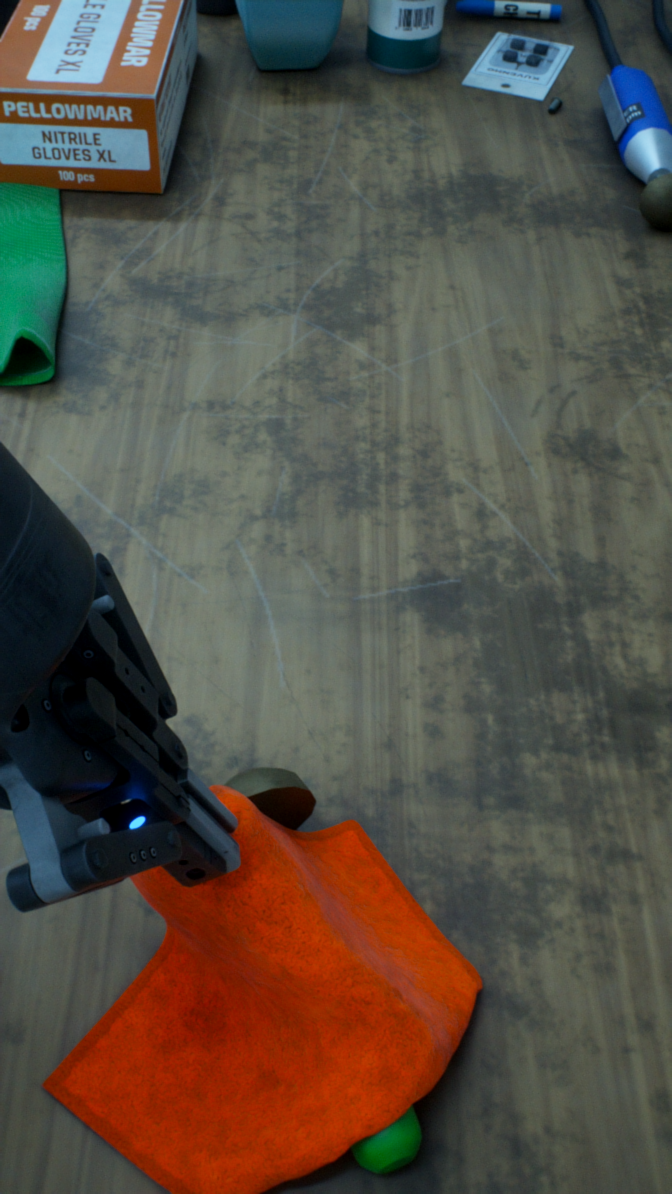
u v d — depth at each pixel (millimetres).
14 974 465
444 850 507
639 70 932
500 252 821
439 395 714
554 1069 446
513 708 559
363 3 1095
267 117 942
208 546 624
